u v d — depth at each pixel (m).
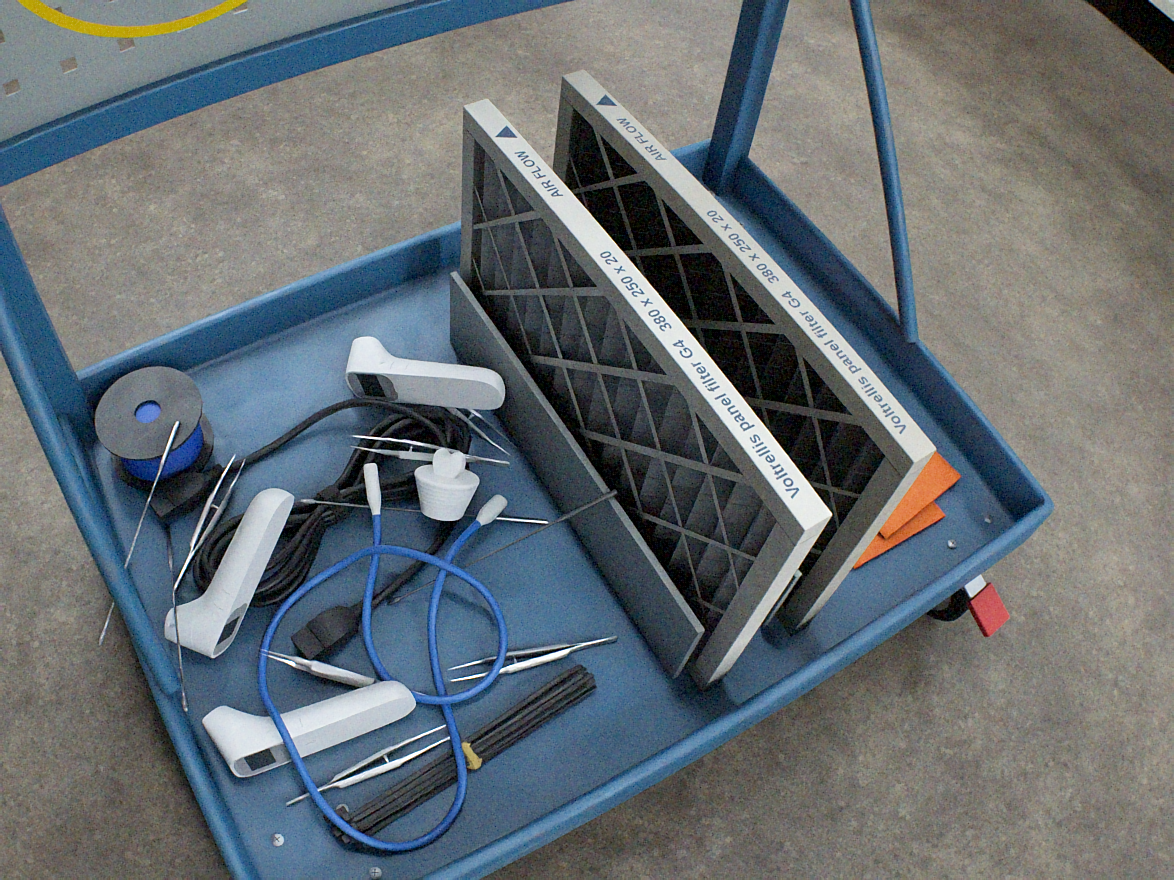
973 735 0.817
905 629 0.874
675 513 0.660
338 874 0.635
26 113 0.554
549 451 0.760
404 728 0.693
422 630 0.733
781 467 0.521
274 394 0.843
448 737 0.686
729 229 0.615
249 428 0.824
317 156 1.192
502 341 0.765
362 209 1.141
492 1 0.660
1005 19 1.485
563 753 0.685
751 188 0.959
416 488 0.776
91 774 0.785
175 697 0.676
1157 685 0.837
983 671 0.851
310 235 1.117
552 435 0.741
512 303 0.757
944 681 0.846
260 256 1.099
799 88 1.306
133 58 0.566
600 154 0.707
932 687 0.843
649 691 0.711
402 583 0.746
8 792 0.771
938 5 1.483
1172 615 0.879
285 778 0.670
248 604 0.715
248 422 0.827
